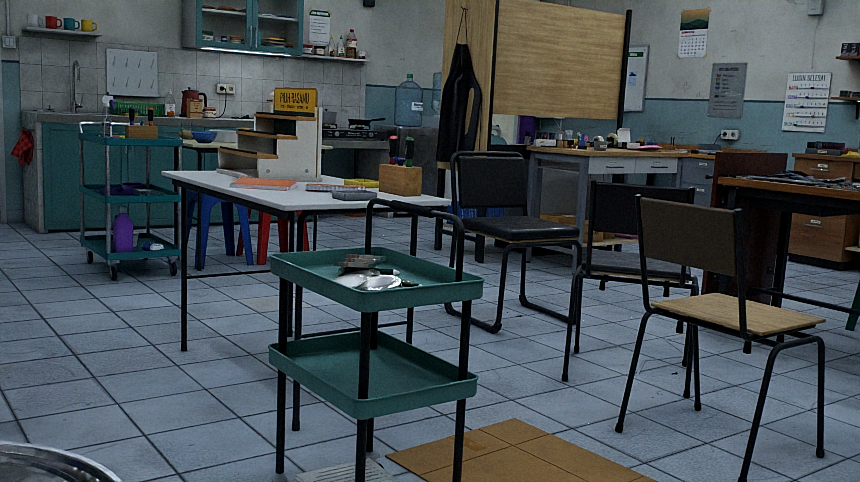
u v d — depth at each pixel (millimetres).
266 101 7260
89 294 4132
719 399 3021
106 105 4555
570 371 3266
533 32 5493
